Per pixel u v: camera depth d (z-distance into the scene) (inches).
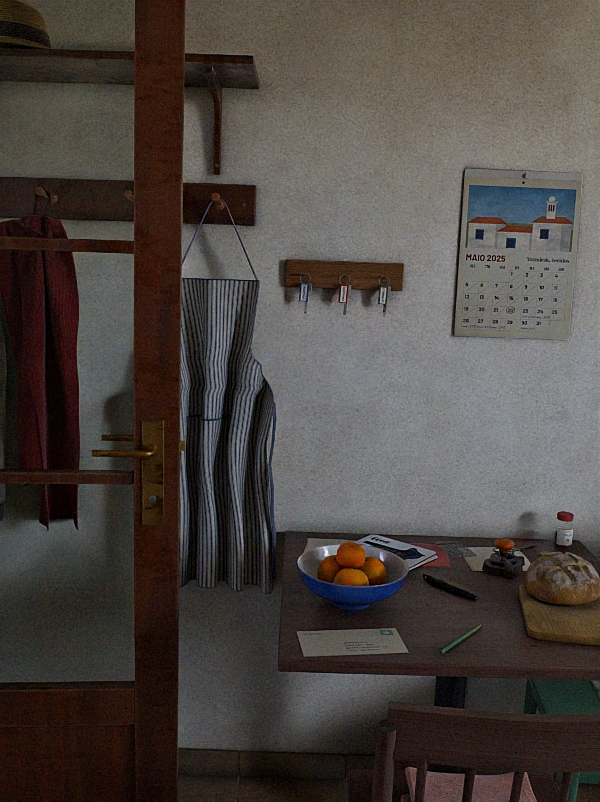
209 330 76.63
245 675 87.41
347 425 82.53
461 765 42.03
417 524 84.43
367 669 57.02
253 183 78.24
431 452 83.06
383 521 84.36
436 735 41.93
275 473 83.40
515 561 75.52
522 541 83.27
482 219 78.69
